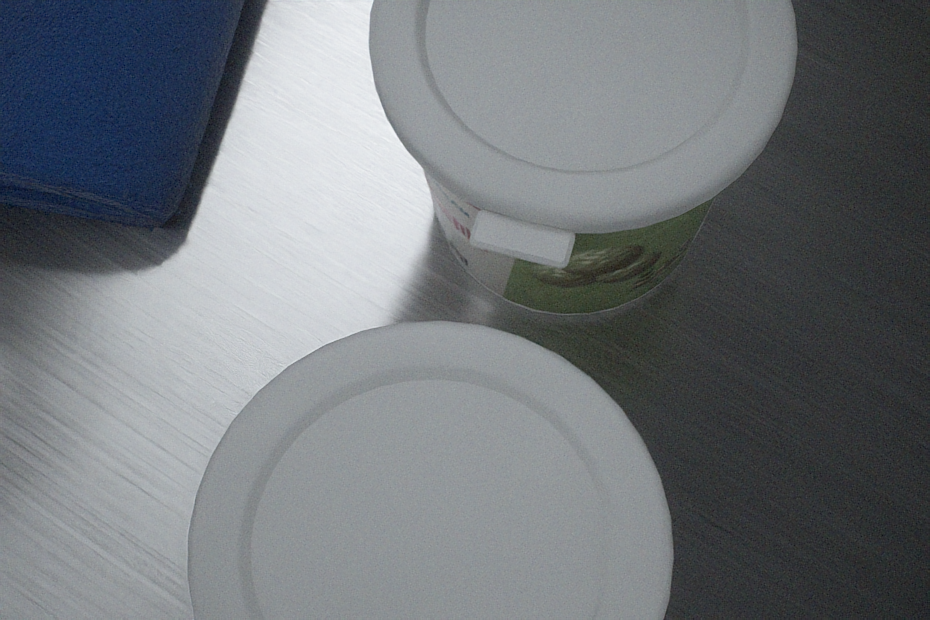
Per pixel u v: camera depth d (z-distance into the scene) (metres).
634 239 0.389
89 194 0.446
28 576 0.431
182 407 0.448
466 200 0.364
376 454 0.339
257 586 0.329
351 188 0.472
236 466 0.335
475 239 0.358
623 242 0.389
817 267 0.458
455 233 0.428
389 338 0.345
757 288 0.457
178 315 0.459
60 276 0.464
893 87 0.479
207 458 0.443
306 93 0.484
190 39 0.461
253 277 0.462
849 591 0.424
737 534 0.430
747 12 0.373
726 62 0.371
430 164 0.362
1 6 0.463
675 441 0.441
